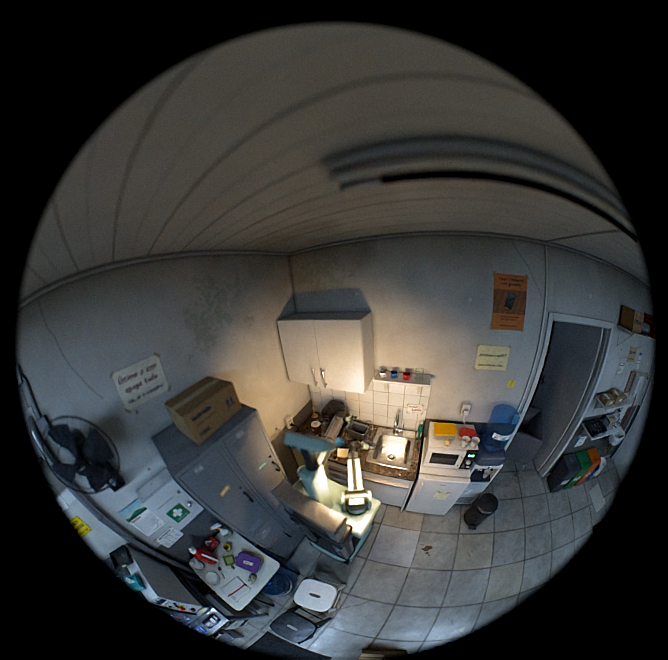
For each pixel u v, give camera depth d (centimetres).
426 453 125.5
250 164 28.7
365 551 108.9
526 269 83.4
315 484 71.1
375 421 185.1
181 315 83.2
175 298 78.6
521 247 80.0
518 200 35.0
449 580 51.2
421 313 132.5
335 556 94.4
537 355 94.3
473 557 64.6
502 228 72.3
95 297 35.8
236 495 71.3
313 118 17.6
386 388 165.2
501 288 98.0
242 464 78.7
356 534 70.0
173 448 58.6
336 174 34.2
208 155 20.0
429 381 134.3
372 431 178.4
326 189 49.9
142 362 62.5
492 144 15.0
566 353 113.2
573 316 67.4
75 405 23.2
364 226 99.7
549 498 68.5
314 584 60.0
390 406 171.0
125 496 33.1
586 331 76.3
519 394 110.1
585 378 73.8
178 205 34.0
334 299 160.2
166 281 72.0
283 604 46.6
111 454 29.1
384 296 140.8
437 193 49.5
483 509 94.1
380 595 56.7
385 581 71.6
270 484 96.2
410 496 138.5
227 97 7.6
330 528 58.9
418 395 154.4
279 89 9.2
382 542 116.2
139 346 61.1
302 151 28.1
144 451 55.6
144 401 61.8
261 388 144.3
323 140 24.9
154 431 64.3
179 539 50.1
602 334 50.9
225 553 63.8
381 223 94.0
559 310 75.5
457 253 105.9
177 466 49.6
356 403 187.6
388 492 141.9
